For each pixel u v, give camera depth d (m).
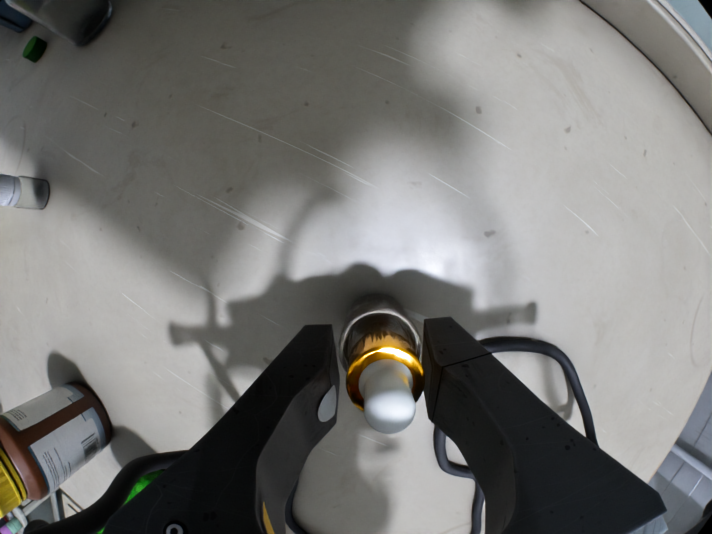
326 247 0.148
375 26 0.139
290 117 0.145
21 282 0.159
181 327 0.154
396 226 0.146
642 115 0.134
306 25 0.141
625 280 0.142
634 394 0.146
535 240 0.144
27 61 0.148
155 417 0.159
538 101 0.138
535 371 0.148
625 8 0.106
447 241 0.146
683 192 0.135
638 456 0.149
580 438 0.051
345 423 0.153
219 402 0.155
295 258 0.149
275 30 0.141
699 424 0.359
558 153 0.140
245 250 0.149
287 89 0.144
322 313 0.150
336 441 0.154
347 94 0.143
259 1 0.140
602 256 0.142
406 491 0.155
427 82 0.141
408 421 0.061
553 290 0.145
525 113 0.139
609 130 0.137
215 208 0.149
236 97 0.145
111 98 0.147
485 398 0.067
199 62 0.144
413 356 0.078
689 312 0.140
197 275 0.151
